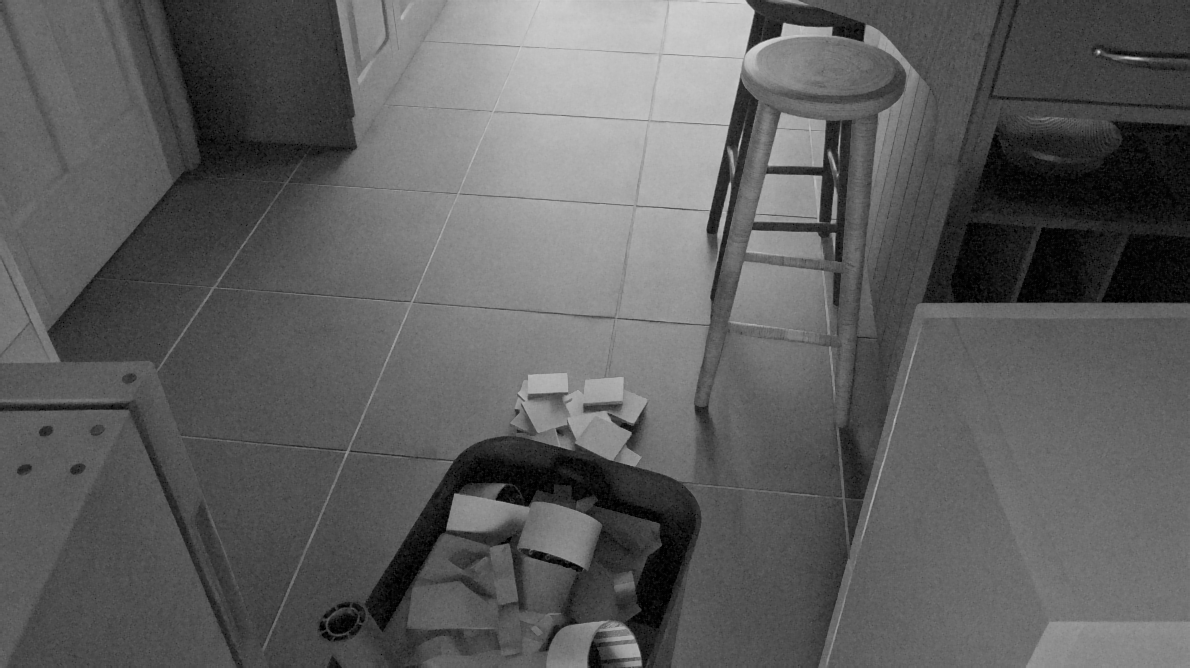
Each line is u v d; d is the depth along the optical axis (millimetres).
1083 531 718
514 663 957
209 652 822
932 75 1336
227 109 2651
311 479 1770
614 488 1143
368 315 2129
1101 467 766
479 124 2786
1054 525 723
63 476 633
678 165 2614
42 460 643
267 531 1681
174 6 2478
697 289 2202
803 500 1736
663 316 2128
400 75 3005
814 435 1857
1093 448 782
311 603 1571
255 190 2515
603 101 2894
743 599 1578
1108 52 1251
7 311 1476
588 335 2079
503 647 958
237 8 2461
